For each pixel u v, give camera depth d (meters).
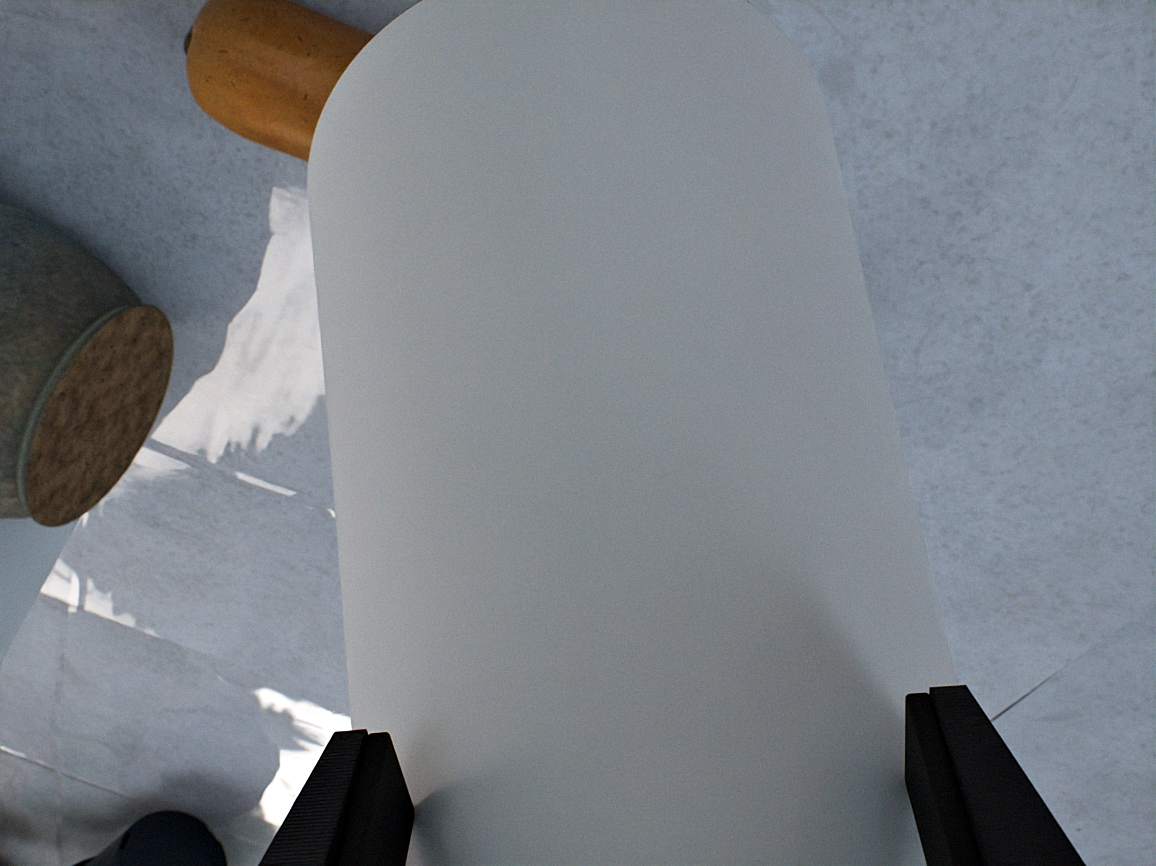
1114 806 0.639
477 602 0.110
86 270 0.459
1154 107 0.365
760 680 0.101
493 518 0.114
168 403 0.575
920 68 0.373
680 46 0.153
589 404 0.118
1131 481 0.474
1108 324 0.424
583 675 0.102
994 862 0.079
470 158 0.143
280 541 0.638
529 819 0.097
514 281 0.129
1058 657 0.559
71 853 1.055
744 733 0.098
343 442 0.142
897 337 0.449
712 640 0.102
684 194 0.136
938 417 0.472
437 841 0.102
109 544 0.677
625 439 0.115
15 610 0.585
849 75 0.379
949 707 0.093
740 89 0.153
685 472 0.113
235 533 0.642
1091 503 0.487
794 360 0.127
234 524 0.636
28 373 0.427
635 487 0.112
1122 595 0.520
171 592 0.700
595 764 0.097
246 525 0.634
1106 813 0.646
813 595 0.108
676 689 0.100
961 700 0.093
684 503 0.111
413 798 0.107
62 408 0.438
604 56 0.149
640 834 0.093
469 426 0.122
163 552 0.671
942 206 0.405
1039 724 0.601
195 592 0.694
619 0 0.156
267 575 0.665
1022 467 0.481
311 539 0.630
